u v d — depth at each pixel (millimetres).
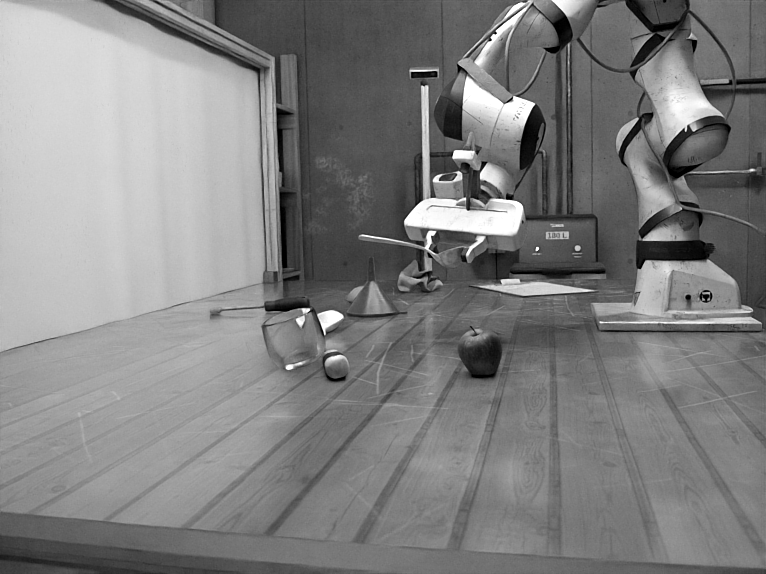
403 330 1399
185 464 671
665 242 1371
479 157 1284
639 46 1360
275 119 2447
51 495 600
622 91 2974
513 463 653
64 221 1439
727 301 1362
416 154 3196
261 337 1360
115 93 1609
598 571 469
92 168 1535
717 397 852
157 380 1021
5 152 1285
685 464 635
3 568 584
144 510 566
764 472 609
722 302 1363
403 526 528
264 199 2456
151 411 858
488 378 985
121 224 1632
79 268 1484
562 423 770
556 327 1386
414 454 685
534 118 1193
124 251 1644
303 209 3340
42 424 811
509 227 1147
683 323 1301
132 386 988
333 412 837
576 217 2795
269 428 780
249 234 2360
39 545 574
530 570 479
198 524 539
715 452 663
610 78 2979
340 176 3284
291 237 3284
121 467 666
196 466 665
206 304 1886
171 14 1765
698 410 801
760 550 471
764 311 2933
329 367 992
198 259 1998
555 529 515
